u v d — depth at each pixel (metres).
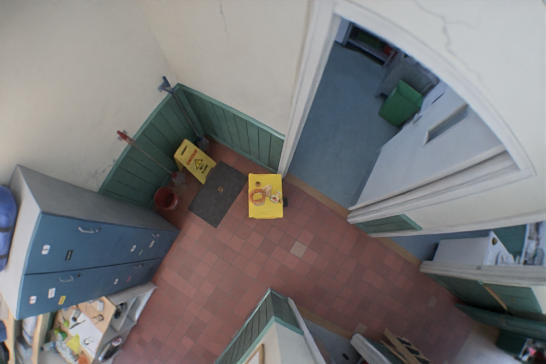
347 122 2.648
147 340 2.166
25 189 0.611
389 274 2.316
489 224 0.754
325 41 0.631
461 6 0.210
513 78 0.237
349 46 2.923
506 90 0.288
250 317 2.156
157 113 1.618
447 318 2.171
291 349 0.990
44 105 0.677
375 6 0.395
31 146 0.713
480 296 1.613
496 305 1.433
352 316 2.237
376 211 1.740
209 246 2.385
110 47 0.850
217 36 0.884
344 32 2.635
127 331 2.082
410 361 1.444
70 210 0.832
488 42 0.230
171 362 2.119
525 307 0.881
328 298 2.280
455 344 2.071
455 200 0.859
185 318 2.234
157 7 0.785
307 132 2.615
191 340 2.185
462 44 0.307
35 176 0.747
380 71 2.836
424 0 0.278
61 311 1.359
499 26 0.160
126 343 2.143
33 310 0.632
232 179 2.505
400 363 1.593
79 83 0.820
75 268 0.943
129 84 1.184
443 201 0.953
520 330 0.997
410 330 2.171
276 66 0.914
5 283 0.525
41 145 0.782
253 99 1.313
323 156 2.562
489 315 1.457
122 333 1.942
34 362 0.777
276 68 0.928
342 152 2.573
